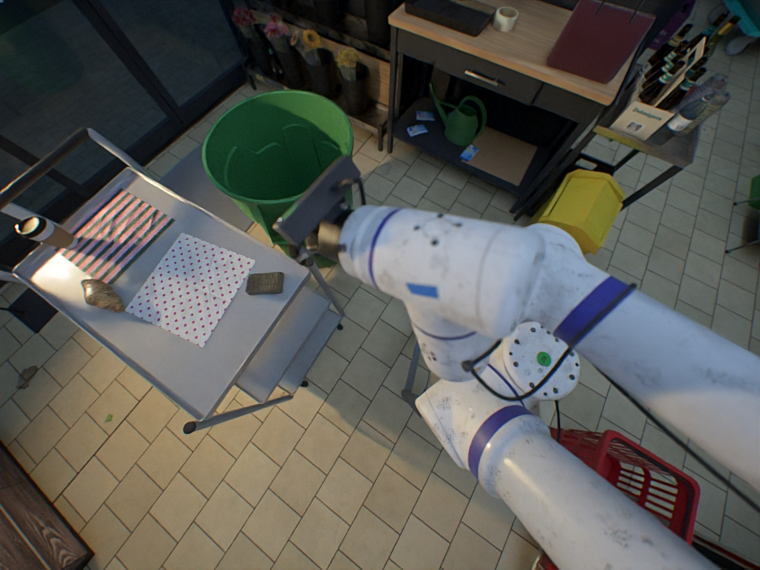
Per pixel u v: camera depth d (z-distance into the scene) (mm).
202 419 590
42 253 764
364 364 1480
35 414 1399
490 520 1225
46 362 1496
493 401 472
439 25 1200
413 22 1210
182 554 1188
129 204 823
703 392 220
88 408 1409
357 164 1993
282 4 1842
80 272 742
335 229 310
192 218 803
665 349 239
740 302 1586
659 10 1095
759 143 2046
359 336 1536
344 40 1745
